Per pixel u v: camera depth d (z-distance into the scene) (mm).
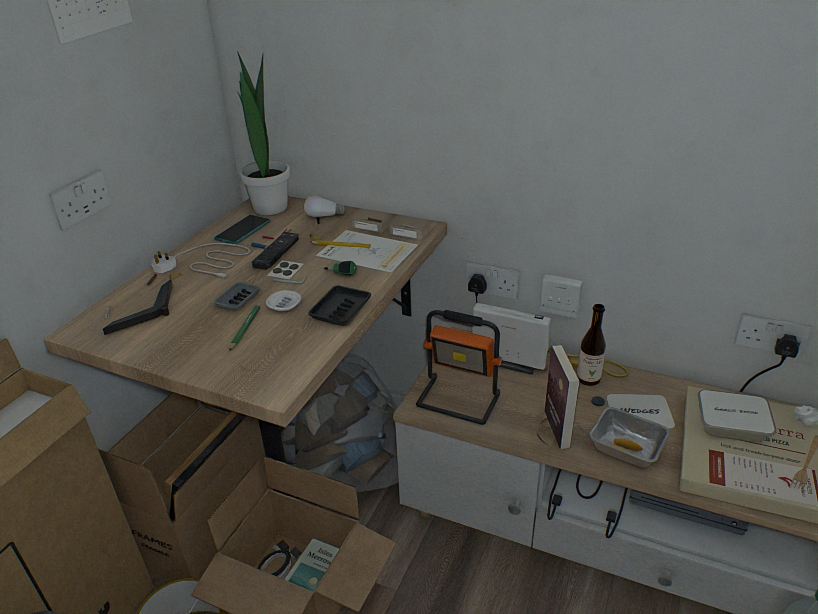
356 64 1665
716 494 1385
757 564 1473
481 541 1843
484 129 1616
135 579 1681
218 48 1807
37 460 1331
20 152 1353
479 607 1680
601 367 1688
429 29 1544
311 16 1647
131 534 1634
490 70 1535
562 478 1699
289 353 1339
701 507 1404
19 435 1270
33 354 1479
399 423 1662
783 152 1372
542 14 1426
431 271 1903
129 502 1599
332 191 1900
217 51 1813
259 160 1808
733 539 1529
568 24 1415
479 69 1545
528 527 1666
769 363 1625
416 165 1745
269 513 1804
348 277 1575
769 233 1467
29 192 1390
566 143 1551
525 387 1716
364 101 1710
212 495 1699
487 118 1598
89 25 1437
